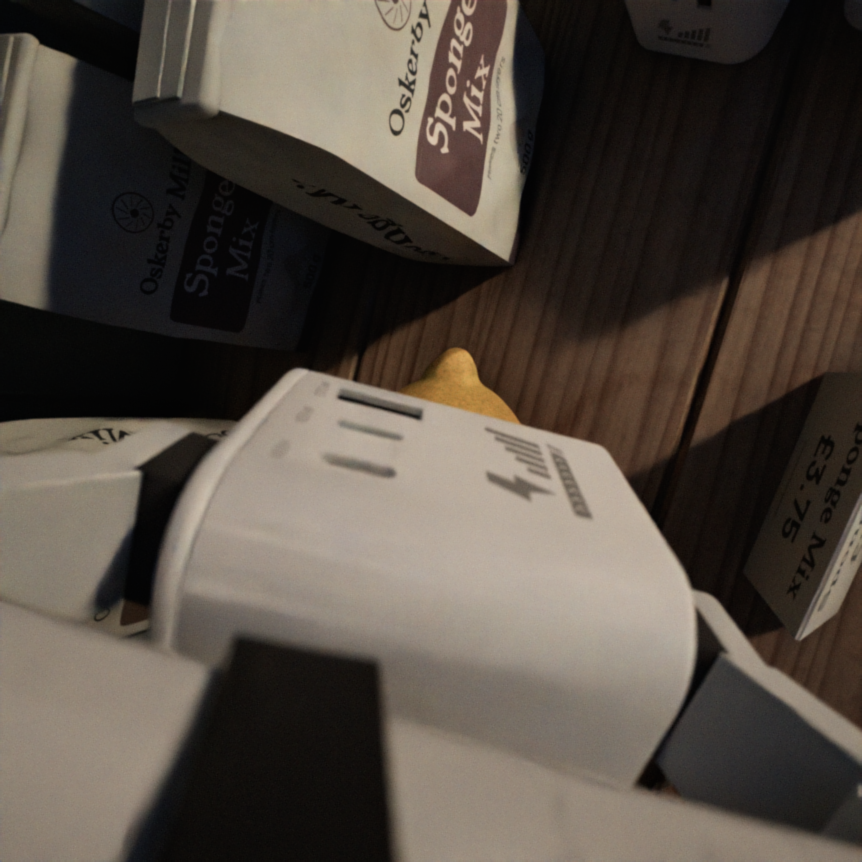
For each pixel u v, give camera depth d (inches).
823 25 6.99
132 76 8.91
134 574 2.51
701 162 7.78
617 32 8.38
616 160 8.41
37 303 7.49
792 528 6.49
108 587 2.43
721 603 7.65
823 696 7.01
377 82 5.60
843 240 6.91
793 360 7.20
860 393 5.96
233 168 6.44
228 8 4.61
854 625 6.84
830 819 2.01
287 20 4.82
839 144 6.92
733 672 2.41
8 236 7.11
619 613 2.04
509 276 9.35
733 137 7.56
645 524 2.53
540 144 9.05
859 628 6.81
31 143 6.99
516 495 2.46
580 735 2.08
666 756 2.62
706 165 7.75
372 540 1.99
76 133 7.12
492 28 7.13
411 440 2.71
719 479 7.67
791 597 5.97
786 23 7.21
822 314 7.03
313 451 2.33
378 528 2.03
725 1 6.36
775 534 6.89
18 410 11.12
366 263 10.96
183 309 8.97
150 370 13.34
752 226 7.51
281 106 4.99
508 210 8.60
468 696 2.01
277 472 2.11
